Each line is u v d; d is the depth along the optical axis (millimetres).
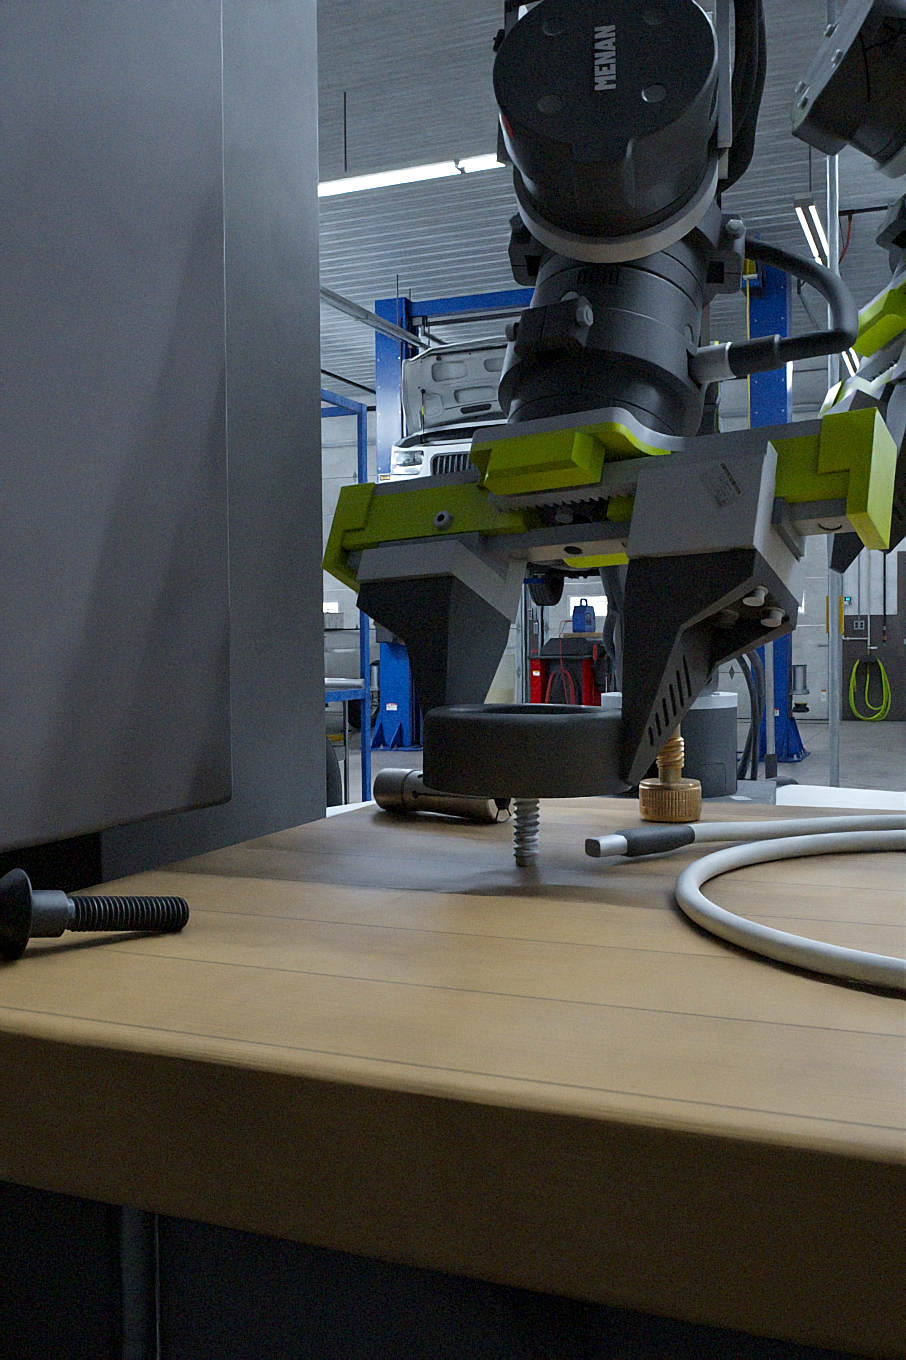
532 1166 176
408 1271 374
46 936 258
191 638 359
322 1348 387
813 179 9572
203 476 364
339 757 6636
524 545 385
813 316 12805
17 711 296
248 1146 194
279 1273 392
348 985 234
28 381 299
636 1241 170
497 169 9324
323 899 310
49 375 305
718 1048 196
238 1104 194
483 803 428
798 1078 182
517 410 381
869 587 15414
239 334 480
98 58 320
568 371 371
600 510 374
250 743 488
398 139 8719
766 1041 199
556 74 336
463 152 7568
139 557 337
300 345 524
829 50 476
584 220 357
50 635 306
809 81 486
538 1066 188
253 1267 396
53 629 307
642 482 349
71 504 313
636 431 357
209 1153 197
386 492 422
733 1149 165
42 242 303
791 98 8105
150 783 342
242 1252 397
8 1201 423
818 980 233
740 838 382
